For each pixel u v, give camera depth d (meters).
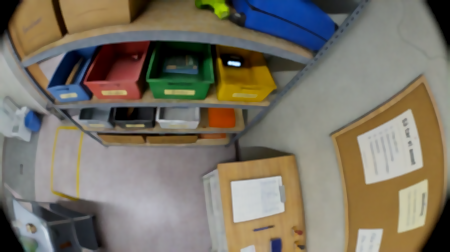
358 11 0.266
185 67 0.821
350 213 0.404
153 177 1.399
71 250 0.386
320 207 0.597
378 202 0.285
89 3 0.217
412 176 0.161
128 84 0.580
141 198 1.264
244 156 1.591
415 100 0.174
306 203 0.703
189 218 1.314
